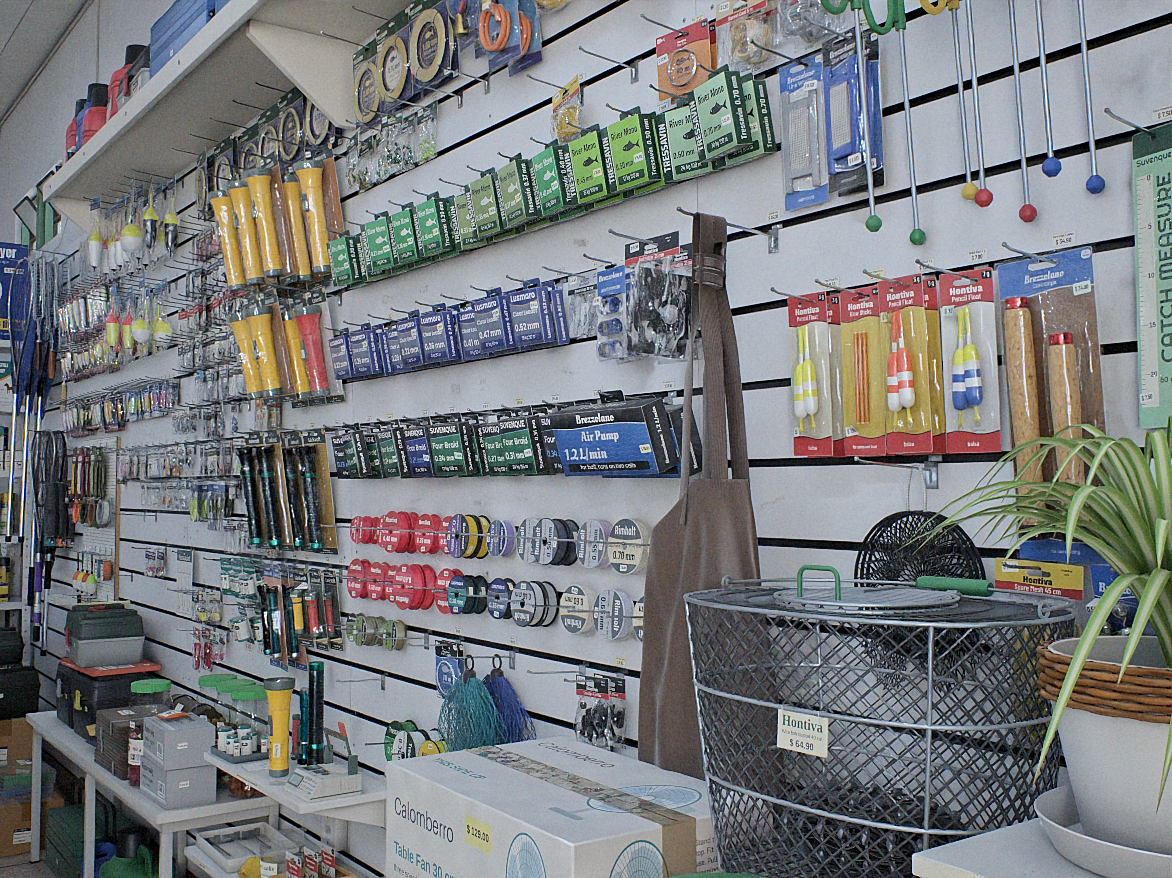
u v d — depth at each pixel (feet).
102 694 11.904
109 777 10.497
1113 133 4.054
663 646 5.185
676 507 5.167
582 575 6.517
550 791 4.691
